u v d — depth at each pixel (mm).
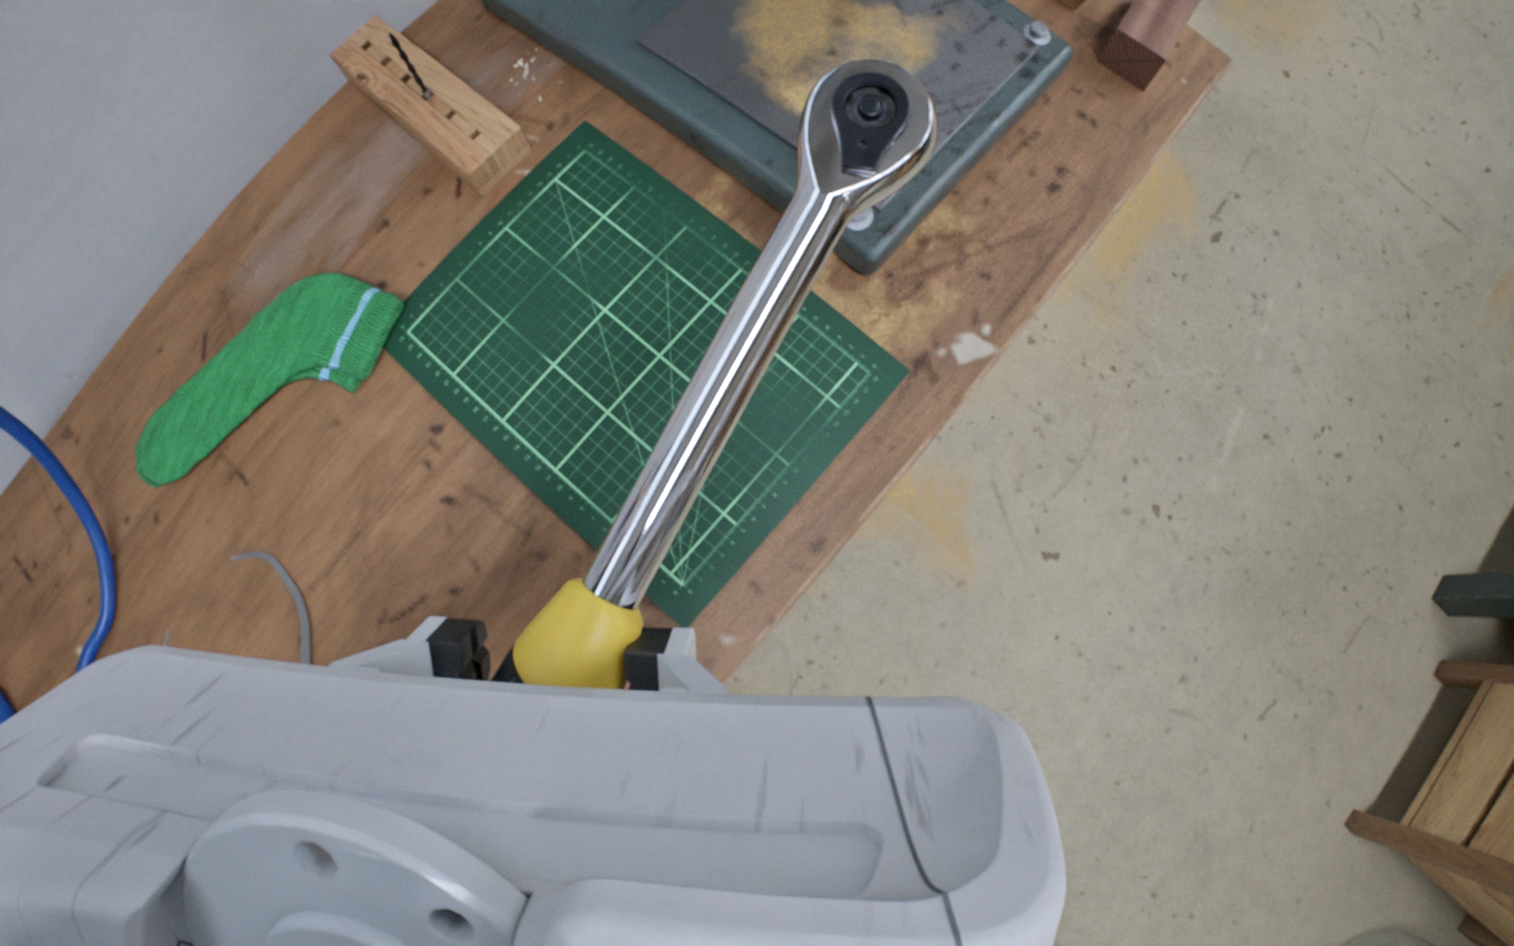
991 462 1366
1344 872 1243
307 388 515
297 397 515
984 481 1361
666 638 186
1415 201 1451
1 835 90
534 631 183
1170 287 1414
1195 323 1403
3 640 490
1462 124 1483
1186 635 1318
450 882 85
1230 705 1298
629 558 181
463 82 511
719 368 178
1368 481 1355
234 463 508
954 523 1351
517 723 132
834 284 522
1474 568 1326
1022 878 86
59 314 524
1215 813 1269
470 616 492
